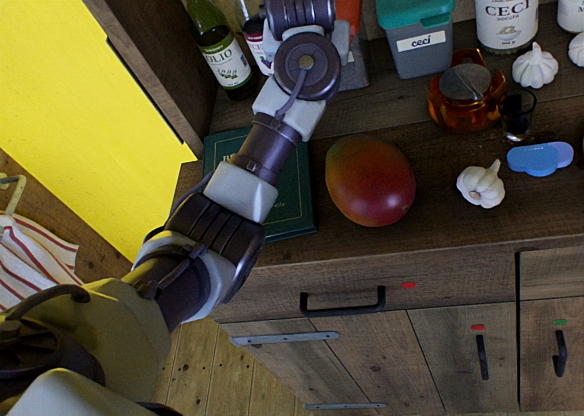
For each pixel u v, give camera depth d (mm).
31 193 1346
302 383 1228
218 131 968
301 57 576
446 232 720
